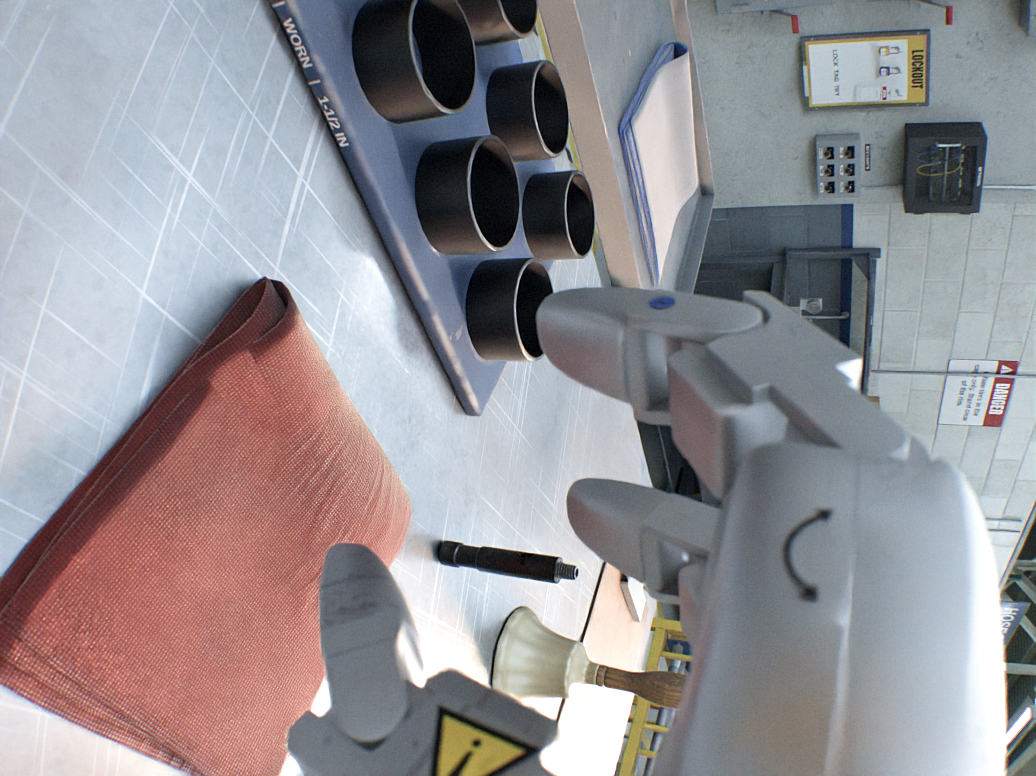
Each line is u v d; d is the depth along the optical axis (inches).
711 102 120.06
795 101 114.53
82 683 7.99
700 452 4.92
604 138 30.36
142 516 8.95
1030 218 113.58
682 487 187.45
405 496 14.74
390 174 13.68
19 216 7.41
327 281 12.82
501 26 15.40
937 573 2.76
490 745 3.65
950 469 3.24
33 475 7.75
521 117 16.94
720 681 2.75
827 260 136.48
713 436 4.61
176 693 9.39
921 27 97.52
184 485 9.61
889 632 2.60
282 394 10.93
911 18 97.13
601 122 29.82
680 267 50.26
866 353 136.51
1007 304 128.01
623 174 36.60
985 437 154.99
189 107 9.64
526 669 19.84
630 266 35.17
